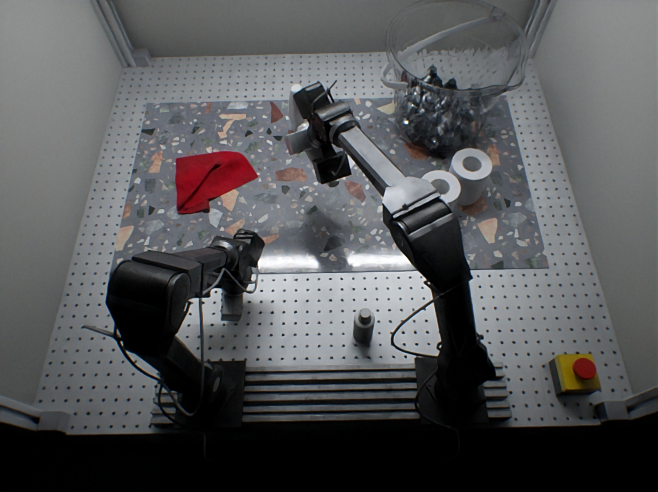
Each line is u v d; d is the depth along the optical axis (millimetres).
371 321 959
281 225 1177
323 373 985
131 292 597
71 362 1028
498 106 1348
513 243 1145
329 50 1451
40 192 1027
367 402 981
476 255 1131
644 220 934
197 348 1044
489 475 1650
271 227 1175
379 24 1377
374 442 1702
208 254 749
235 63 1446
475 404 860
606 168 1061
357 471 1660
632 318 978
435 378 962
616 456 1669
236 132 1317
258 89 1394
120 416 975
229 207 1203
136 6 1316
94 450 1702
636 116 952
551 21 1309
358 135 822
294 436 1494
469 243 1146
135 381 1007
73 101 1166
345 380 980
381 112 1343
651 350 921
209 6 1320
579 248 1139
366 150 797
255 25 1373
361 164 791
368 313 936
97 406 985
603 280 1082
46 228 1046
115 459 1688
